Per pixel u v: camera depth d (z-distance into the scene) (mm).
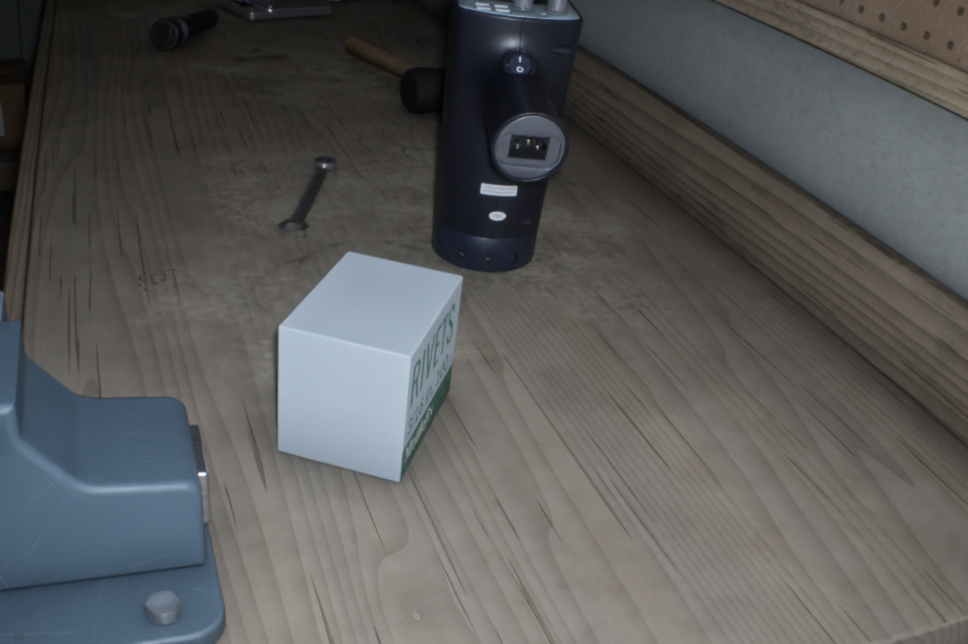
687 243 960
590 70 1197
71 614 454
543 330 777
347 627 490
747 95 944
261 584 508
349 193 970
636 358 756
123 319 719
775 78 901
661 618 520
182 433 498
